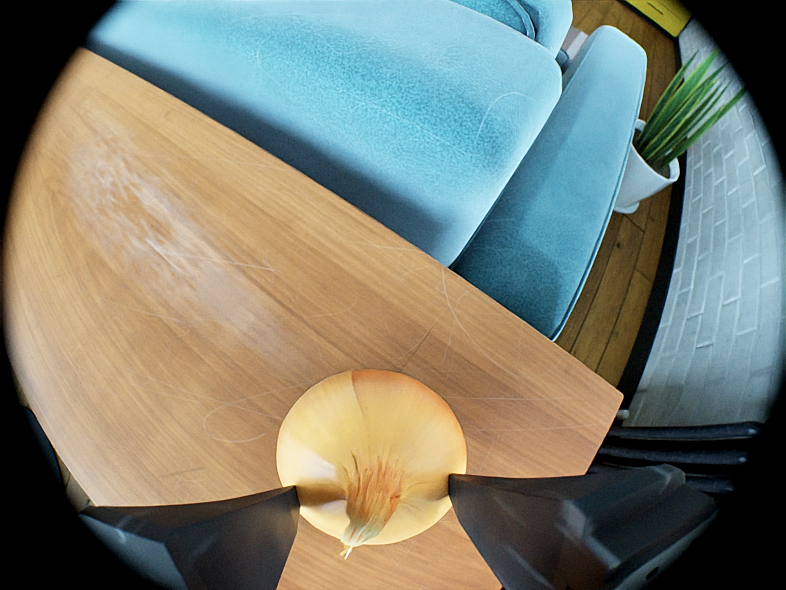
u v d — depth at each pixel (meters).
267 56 0.205
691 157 1.146
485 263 0.347
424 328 0.204
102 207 0.204
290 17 0.191
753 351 0.454
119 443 0.159
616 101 0.461
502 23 0.214
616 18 1.783
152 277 0.195
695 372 0.626
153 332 0.185
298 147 0.285
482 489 0.086
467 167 0.200
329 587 0.150
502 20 0.212
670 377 0.719
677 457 0.406
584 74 0.479
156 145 0.224
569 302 0.355
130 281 0.192
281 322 0.197
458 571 0.160
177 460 0.164
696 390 0.588
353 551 0.160
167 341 0.185
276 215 0.215
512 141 0.188
